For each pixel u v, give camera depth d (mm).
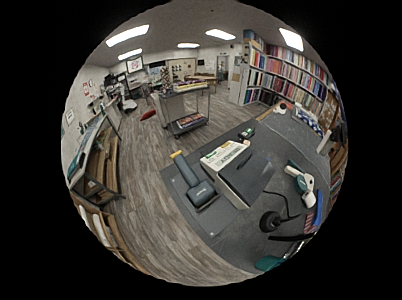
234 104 3044
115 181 877
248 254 105
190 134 1874
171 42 2399
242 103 2838
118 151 1518
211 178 292
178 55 4194
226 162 248
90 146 516
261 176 206
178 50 3918
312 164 297
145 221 725
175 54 4036
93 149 895
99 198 579
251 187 187
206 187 205
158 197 996
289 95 2134
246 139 426
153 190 1057
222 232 182
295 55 922
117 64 2185
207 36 2085
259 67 2175
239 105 2984
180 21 785
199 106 2857
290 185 256
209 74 5067
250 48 1454
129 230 545
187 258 431
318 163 287
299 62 992
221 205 242
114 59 1435
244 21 600
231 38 2059
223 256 117
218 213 224
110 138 1845
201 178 310
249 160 239
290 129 543
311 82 1048
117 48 789
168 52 3688
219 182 248
